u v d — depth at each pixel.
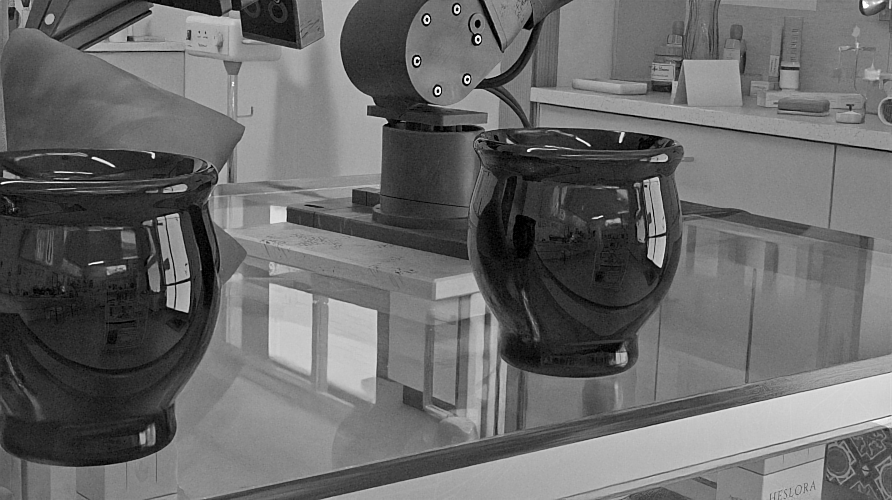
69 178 0.544
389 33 0.825
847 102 2.883
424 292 0.769
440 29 0.830
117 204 0.470
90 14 0.682
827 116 2.709
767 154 2.679
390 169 0.863
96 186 0.467
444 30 0.832
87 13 0.680
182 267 0.489
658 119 2.901
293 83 4.797
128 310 0.476
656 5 3.327
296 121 4.802
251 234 0.874
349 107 4.550
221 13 0.687
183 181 0.485
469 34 0.846
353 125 4.541
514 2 0.865
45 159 0.541
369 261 0.806
